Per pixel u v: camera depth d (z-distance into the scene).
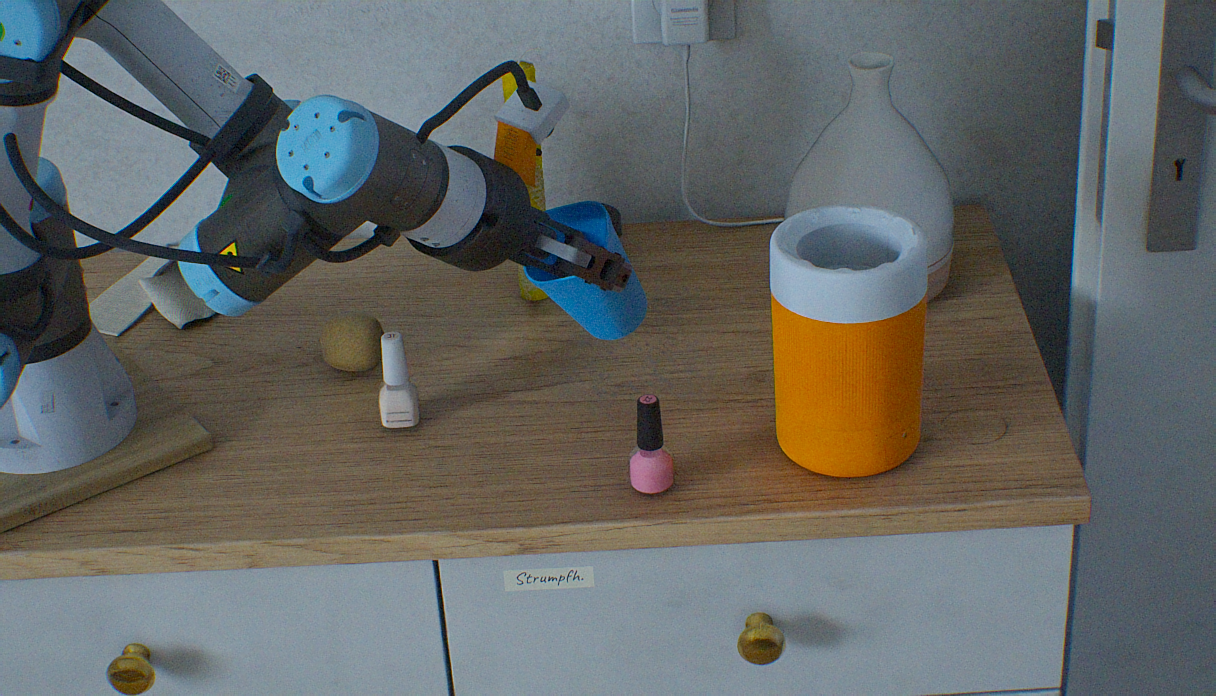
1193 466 1.761
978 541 1.477
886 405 1.444
